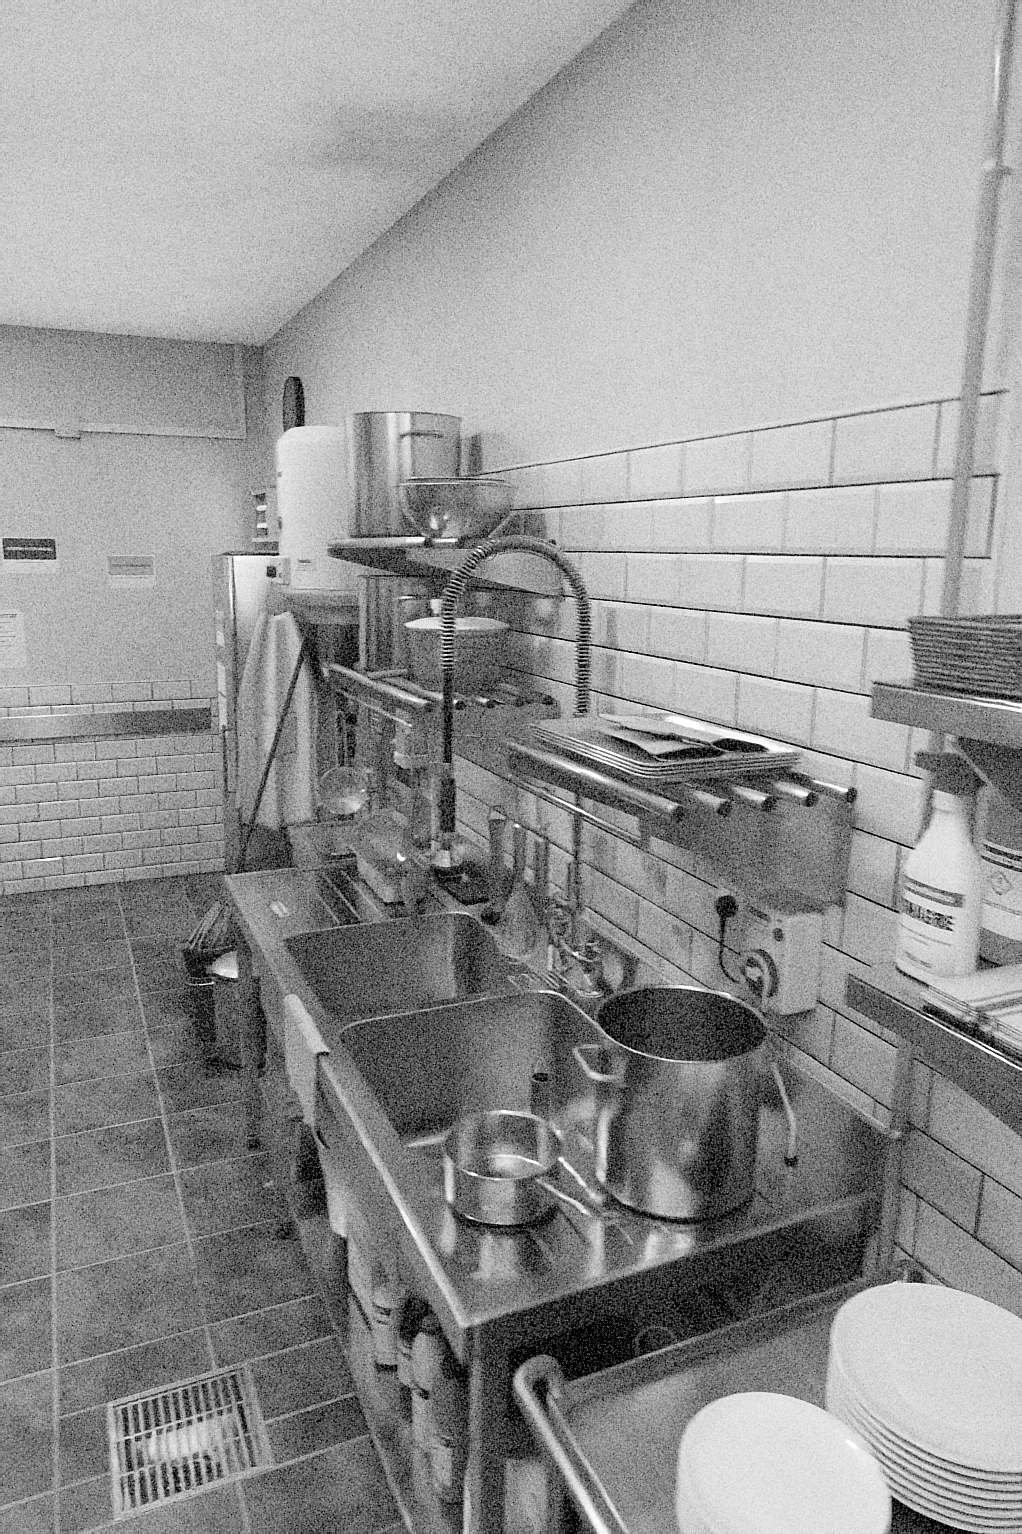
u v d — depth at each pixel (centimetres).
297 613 409.0
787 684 168.3
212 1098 343.1
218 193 305.1
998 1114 114.8
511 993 224.2
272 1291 254.3
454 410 295.2
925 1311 124.6
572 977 232.9
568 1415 119.7
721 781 151.6
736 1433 109.9
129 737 548.6
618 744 169.0
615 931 227.6
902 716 106.9
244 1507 196.8
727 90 172.1
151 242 355.2
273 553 409.4
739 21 168.0
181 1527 192.4
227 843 448.3
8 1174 300.1
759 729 175.5
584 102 215.6
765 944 165.8
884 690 109.0
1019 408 125.3
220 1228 277.7
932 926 112.4
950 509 131.2
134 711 544.8
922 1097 147.0
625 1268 137.4
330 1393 223.7
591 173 215.1
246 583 398.7
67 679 531.2
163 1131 323.4
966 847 110.8
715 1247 142.0
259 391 542.8
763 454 169.2
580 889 225.8
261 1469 204.9
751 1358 128.6
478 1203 145.6
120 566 531.1
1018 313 124.4
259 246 358.7
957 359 133.2
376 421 260.2
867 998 114.7
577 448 229.3
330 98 239.5
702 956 196.3
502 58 219.0
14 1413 217.3
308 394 452.0
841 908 160.2
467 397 285.6
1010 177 124.1
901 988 113.0
